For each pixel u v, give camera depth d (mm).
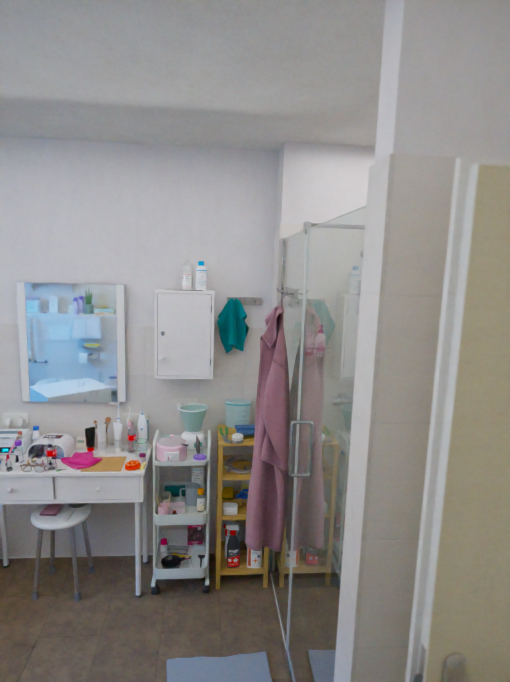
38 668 2091
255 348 2787
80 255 2622
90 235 2610
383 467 1095
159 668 2111
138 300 2691
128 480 2416
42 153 2519
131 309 2696
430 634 839
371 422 1074
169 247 2658
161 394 2783
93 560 2868
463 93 981
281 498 2223
